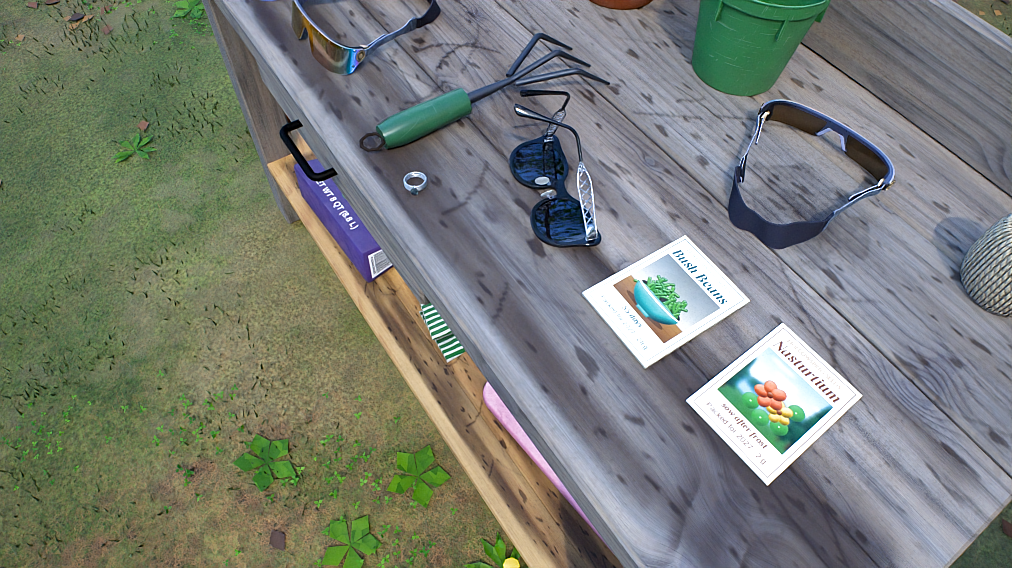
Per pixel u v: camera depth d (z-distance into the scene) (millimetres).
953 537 443
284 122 1430
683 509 449
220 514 1262
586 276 555
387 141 612
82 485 1280
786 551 435
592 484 457
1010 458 476
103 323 1487
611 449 471
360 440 1357
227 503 1274
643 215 596
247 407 1388
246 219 1670
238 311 1518
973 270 541
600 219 591
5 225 1635
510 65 706
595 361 511
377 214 592
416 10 758
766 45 627
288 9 752
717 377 504
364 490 1300
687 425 483
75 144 1801
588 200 560
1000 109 596
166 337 1473
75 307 1508
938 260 579
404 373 1205
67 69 1979
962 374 515
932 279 567
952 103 633
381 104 666
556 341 520
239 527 1250
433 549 1242
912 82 658
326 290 1558
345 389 1419
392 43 722
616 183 616
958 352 526
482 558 1236
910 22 631
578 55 720
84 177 1733
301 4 740
